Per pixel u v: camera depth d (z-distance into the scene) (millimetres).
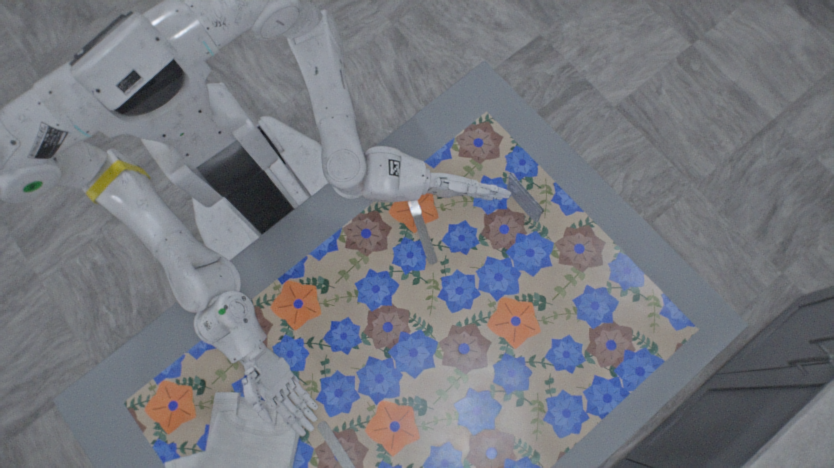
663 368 1230
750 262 2094
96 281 2183
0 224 2259
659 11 2372
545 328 1261
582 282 1283
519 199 1294
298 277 1314
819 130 2211
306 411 1149
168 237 1112
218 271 1109
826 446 1116
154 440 1237
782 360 1551
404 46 2382
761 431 1290
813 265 2081
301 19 1084
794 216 2130
